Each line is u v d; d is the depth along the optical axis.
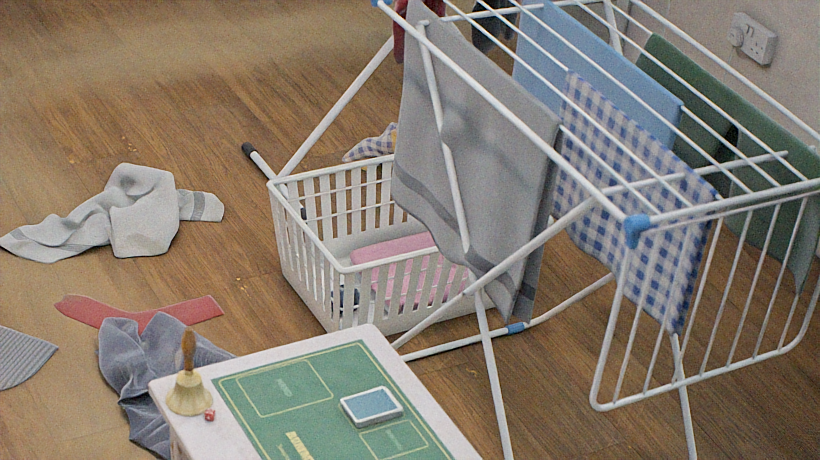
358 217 3.373
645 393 2.307
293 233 3.165
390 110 3.977
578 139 2.383
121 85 4.030
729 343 3.254
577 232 2.449
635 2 2.590
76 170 3.682
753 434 3.018
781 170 2.235
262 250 3.441
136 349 3.046
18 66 4.107
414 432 2.360
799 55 3.397
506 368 3.148
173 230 3.427
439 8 2.618
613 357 3.193
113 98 3.972
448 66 2.345
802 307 3.378
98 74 4.077
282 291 3.322
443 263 3.089
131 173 3.538
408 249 3.386
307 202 3.285
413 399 2.425
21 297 3.273
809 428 3.041
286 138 3.836
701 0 3.689
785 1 3.379
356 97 4.024
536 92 2.669
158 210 3.445
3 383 3.035
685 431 2.783
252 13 4.412
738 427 3.033
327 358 2.492
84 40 4.239
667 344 3.239
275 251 3.440
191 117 3.903
